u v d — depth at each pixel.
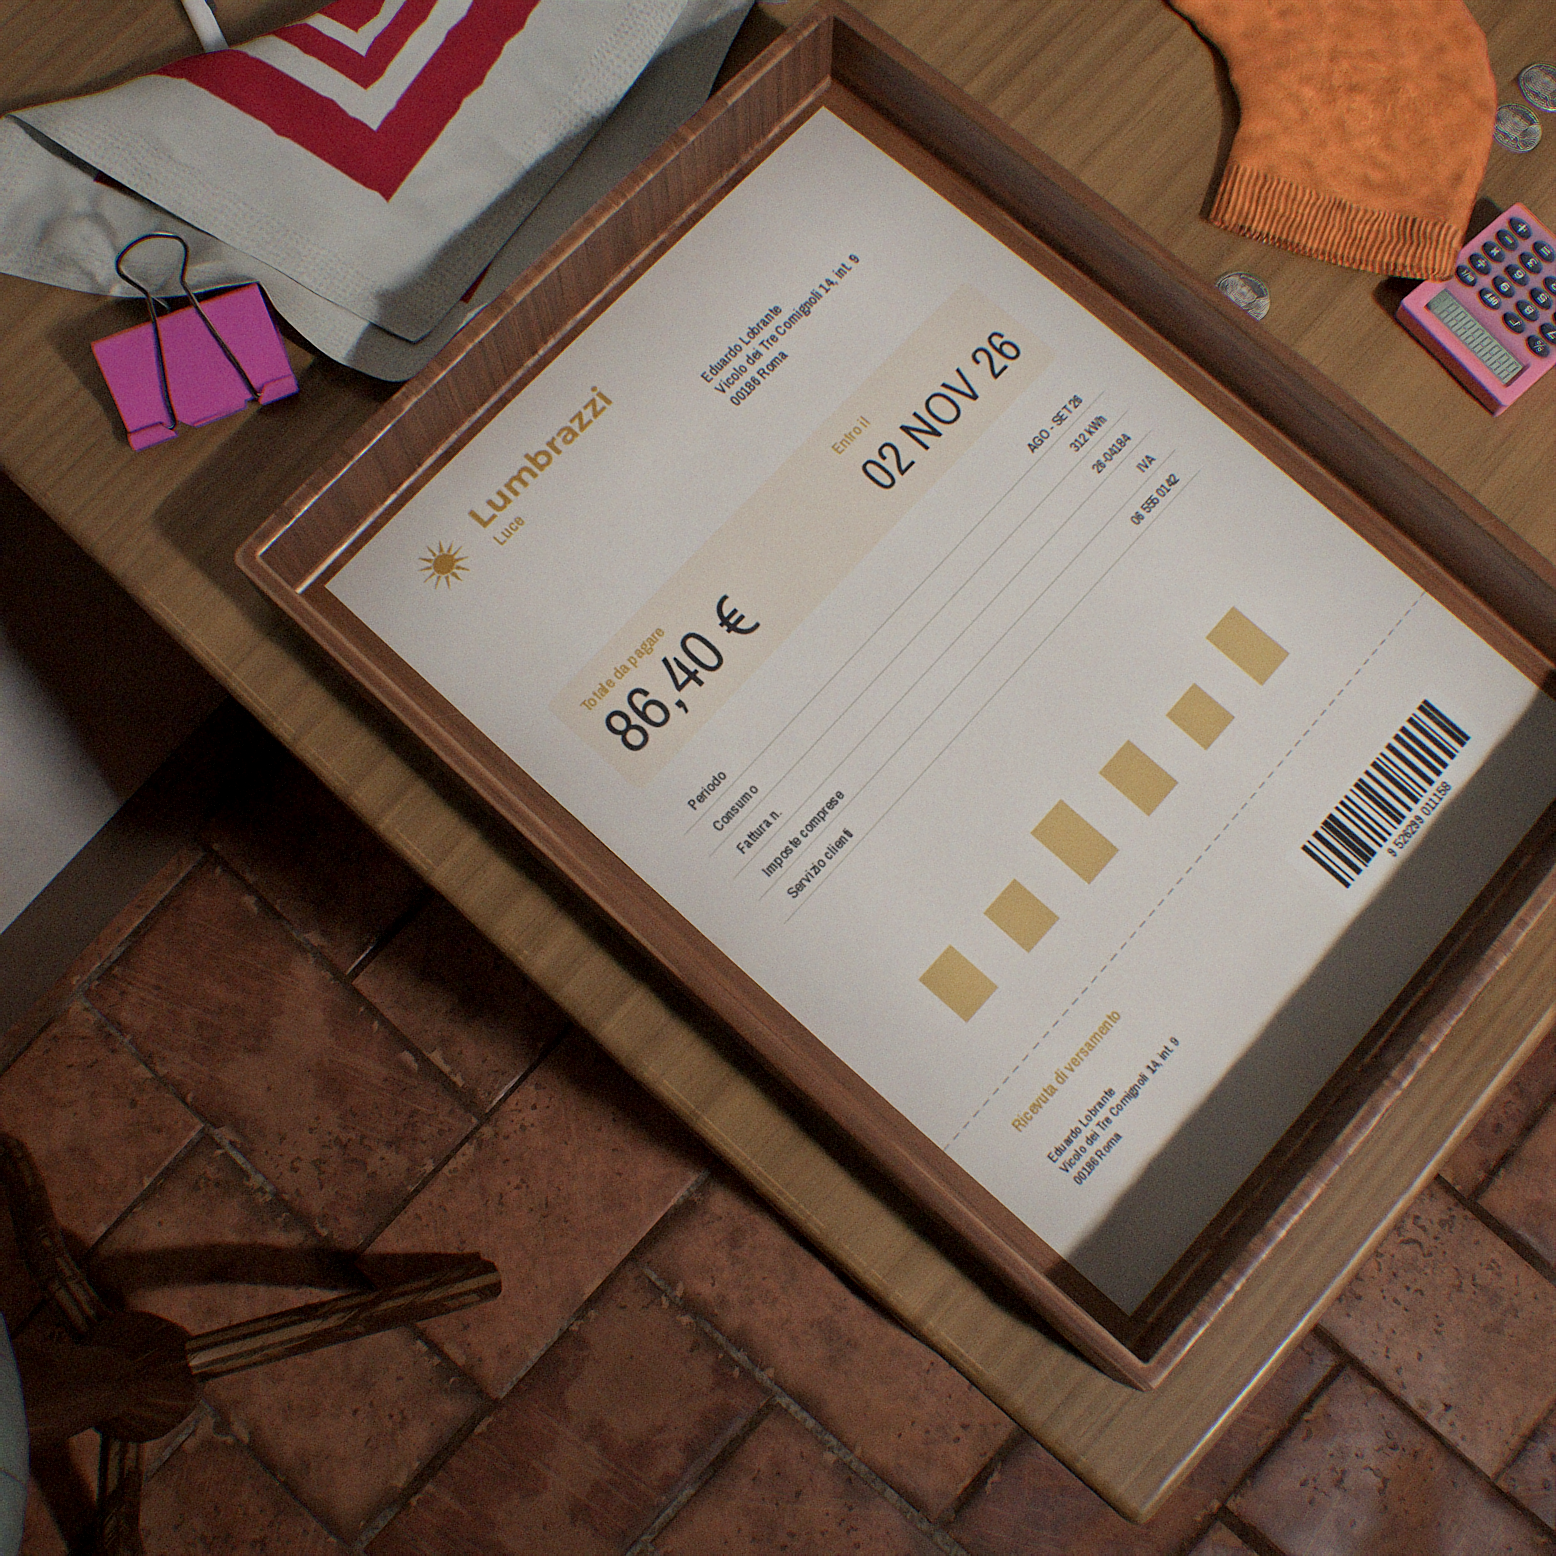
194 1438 1.248
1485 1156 1.296
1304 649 0.535
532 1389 1.259
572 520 0.543
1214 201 0.571
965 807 0.524
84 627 1.020
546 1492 1.243
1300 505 0.545
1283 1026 0.510
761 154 0.571
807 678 0.532
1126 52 0.587
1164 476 0.547
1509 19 0.593
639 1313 1.271
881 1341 1.268
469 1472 1.245
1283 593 0.539
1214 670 0.534
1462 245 0.573
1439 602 0.539
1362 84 0.577
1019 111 0.582
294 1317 1.130
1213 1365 0.496
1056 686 0.532
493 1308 1.271
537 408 0.551
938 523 0.542
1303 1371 1.263
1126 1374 0.457
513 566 0.539
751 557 0.540
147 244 0.565
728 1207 1.288
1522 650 0.536
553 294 0.536
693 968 0.480
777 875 0.520
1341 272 0.570
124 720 1.135
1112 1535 1.238
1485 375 0.551
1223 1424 0.493
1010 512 0.544
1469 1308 1.272
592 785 0.525
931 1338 0.499
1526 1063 1.311
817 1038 0.510
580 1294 1.273
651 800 0.524
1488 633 0.537
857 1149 0.499
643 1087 1.268
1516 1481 1.245
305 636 0.518
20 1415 0.582
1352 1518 1.240
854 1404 1.258
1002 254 0.562
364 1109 1.301
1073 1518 1.241
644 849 0.521
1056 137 0.580
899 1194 0.507
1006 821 0.523
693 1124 0.512
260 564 0.504
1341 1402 1.258
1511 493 0.554
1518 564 0.509
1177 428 0.550
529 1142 1.297
